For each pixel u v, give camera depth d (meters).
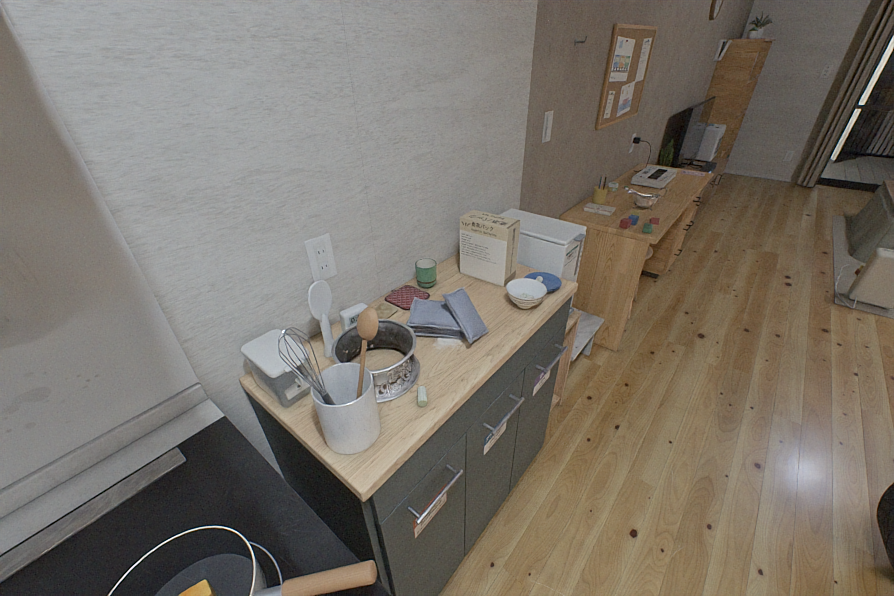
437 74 1.061
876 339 2.282
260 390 0.867
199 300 0.776
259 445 1.022
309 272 0.958
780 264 3.065
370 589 0.540
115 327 0.677
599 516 1.452
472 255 1.233
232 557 0.574
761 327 2.394
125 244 0.648
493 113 1.318
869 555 1.327
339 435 0.693
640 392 1.964
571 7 1.469
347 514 0.815
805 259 3.128
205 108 0.673
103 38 0.550
